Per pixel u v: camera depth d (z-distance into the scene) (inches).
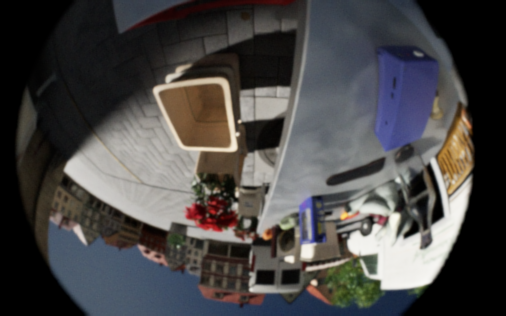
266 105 29.34
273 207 18.04
